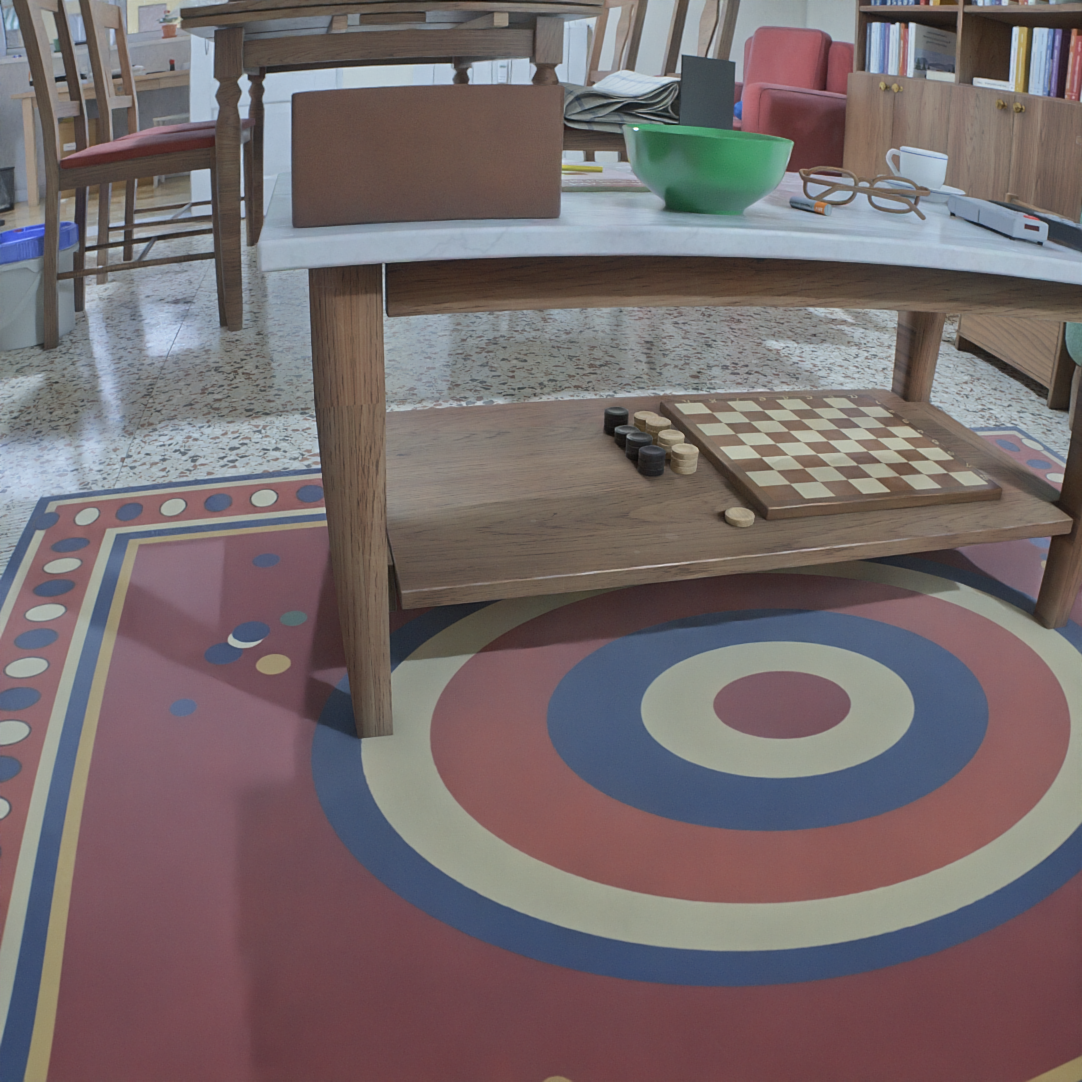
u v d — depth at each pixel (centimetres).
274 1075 51.8
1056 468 147.5
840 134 337.9
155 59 515.8
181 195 453.3
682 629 101.1
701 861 71.6
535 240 62.5
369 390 68.0
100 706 84.4
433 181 62.3
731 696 90.9
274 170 350.8
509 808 76.5
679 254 65.6
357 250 59.8
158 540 114.5
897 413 120.5
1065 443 160.6
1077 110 201.9
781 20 379.2
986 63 249.3
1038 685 92.3
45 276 187.7
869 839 73.3
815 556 86.4
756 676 93.9
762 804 77.4
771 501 91.2
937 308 78.4
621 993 60.0
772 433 107.3
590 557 83.2
